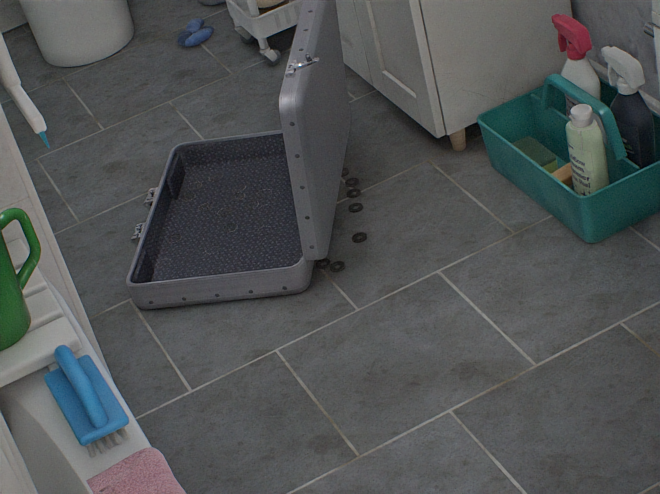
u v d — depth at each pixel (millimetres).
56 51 3302
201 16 3393
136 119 3061
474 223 2501
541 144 2647
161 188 2703
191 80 3148
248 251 2573
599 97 2522
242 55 3190
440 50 2540
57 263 1722
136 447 1387
